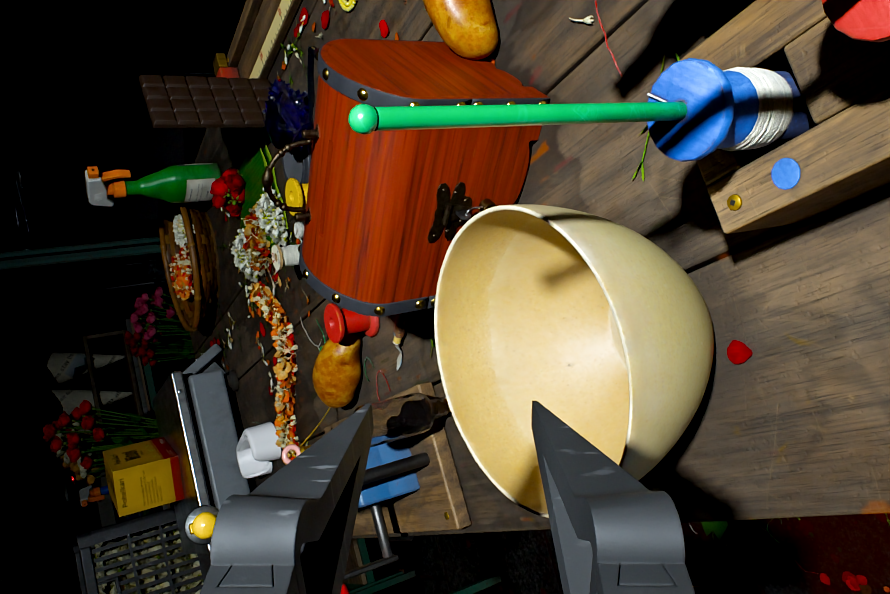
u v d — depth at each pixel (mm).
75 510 5172
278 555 163
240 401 1454
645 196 475
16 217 7192
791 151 318
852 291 367
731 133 305
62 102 5745
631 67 470
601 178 507
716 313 440
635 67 467
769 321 410
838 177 302
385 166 509
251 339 1320
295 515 166
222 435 1389
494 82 545
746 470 438
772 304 407
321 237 567
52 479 3974
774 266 403
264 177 538
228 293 1411
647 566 159
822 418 391
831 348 381
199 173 1303
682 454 480
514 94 530
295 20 933
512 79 560
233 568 163
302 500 171
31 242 7237
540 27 538
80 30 4904
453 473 735
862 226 358
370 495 760
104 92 3076
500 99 515
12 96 4808
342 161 522
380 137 499
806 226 383
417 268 571
